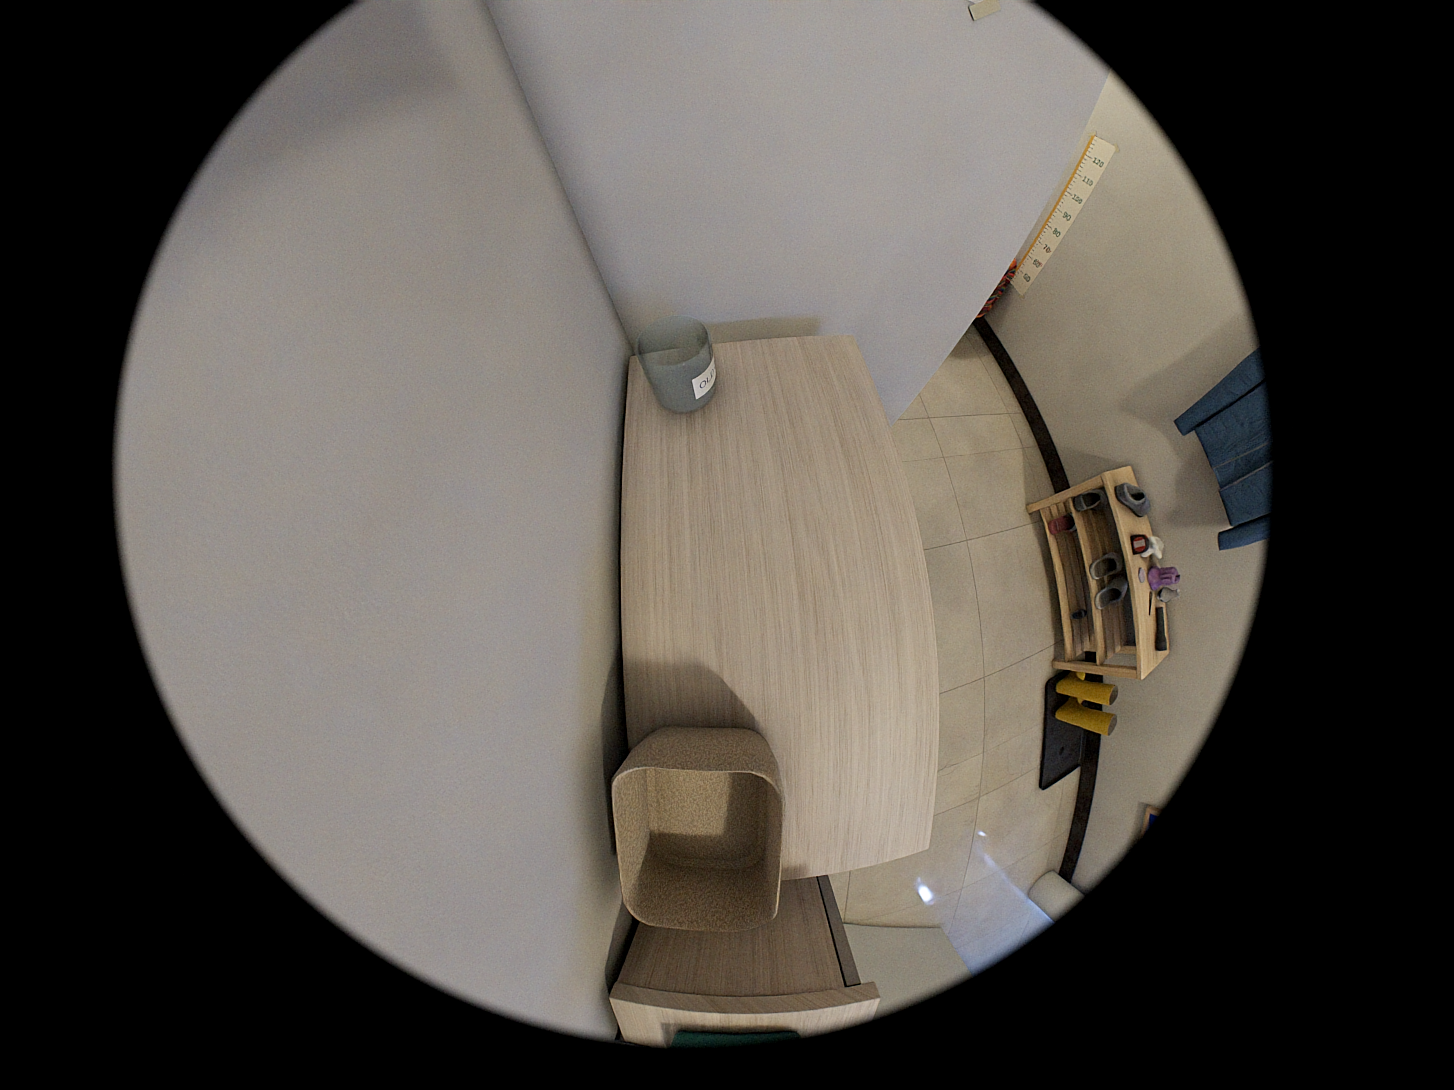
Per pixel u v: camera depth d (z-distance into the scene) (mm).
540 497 225
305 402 59
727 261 376
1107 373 576
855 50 108
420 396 117
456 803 75
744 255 366
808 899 149
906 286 389
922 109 145
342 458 75
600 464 353
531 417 220
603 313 391
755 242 346
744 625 306
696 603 322
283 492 50
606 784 216
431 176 93
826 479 353
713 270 390
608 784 219
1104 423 631
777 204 292
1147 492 433
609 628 315
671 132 210
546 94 150
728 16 95
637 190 272
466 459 150
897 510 325
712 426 401
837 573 311
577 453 297
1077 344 700
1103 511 642
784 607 307
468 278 143
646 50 125
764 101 175
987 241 274
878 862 153
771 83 156
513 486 193
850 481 347
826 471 357
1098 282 494
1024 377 1077
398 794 53
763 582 320
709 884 155
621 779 188
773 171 251
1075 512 683
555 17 80
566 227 271
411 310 106
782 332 510
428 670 97
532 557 204
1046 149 114
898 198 257
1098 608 519
